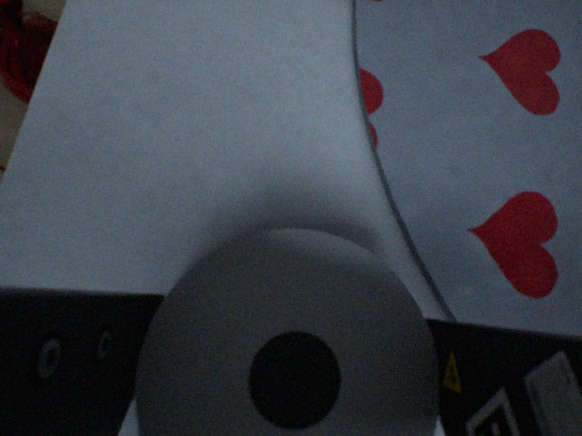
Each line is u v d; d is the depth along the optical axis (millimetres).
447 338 109
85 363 74
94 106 148
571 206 162
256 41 164
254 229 147
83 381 74
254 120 156
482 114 165
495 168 160
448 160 158
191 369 103
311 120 160
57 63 150
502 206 157
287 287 111
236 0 167
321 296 112
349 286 114
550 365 69
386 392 109
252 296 109
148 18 159
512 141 164
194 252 142
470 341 97
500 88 168
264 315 109
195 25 162
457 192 156
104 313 80
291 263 113
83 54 152
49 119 145
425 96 164
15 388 53
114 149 146
